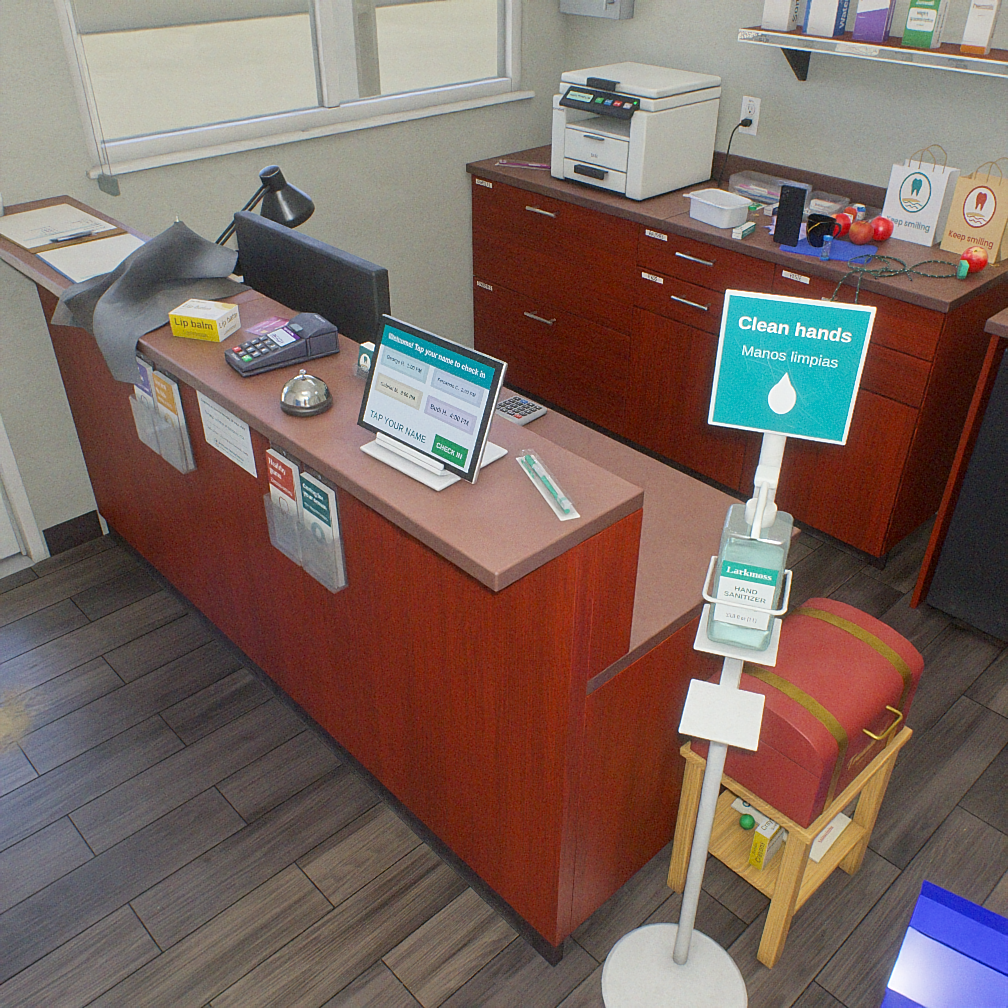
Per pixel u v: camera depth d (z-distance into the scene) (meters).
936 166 2.718
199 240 1.947
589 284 3.281
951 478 2.554
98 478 2.875
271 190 2.279
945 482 2.996
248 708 2.451
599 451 2.060
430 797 1.975
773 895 1.780
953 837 2.135
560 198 3.207
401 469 1.386
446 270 3.641
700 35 3.175
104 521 3.067
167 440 2.248
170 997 1.823
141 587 2.860
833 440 1.189
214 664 2.585
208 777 2.265
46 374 2.746
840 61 2.872
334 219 3.204
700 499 1.905
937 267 2.592
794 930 1.946
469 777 1.807
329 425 1.509
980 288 2.491
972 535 2.562
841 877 2.049
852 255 2.659
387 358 1.417
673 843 1.954
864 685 1.663
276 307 1.913
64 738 2.363
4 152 2.441
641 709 1.650
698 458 3.218
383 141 3.213
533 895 1.799
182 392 2.127
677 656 1.664
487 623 1.547
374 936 1.930
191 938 1.924
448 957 1.894
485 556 1.224
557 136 3.219
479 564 1.215
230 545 2.271
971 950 1.662
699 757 1.779
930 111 2.739
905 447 2.642
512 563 1.213
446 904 1.991
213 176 2.851
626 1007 1.800
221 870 2.055
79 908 1.978
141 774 2.271
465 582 1.548
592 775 1.622
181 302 1.910
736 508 1.878
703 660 1.749
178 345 1.758
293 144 2.989
